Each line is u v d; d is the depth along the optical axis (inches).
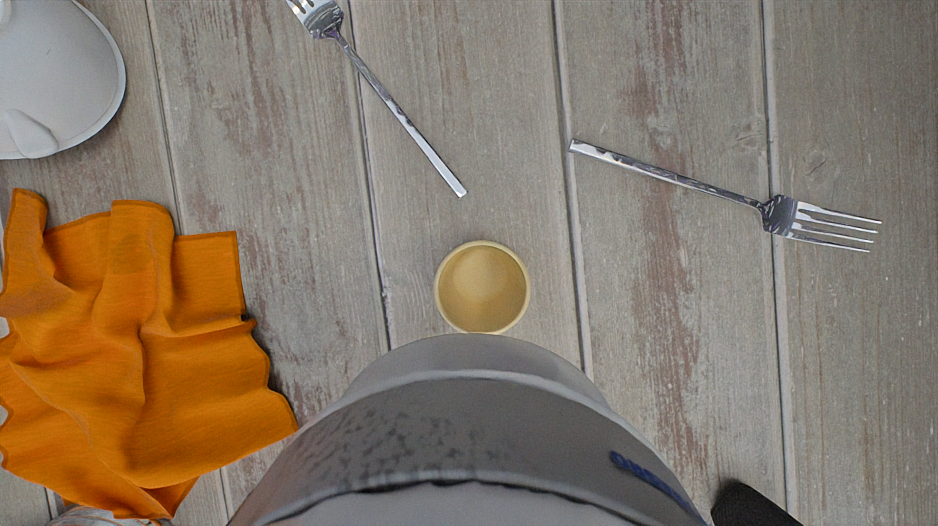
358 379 4.06
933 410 11.48
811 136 10.96
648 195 11.18
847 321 11.34
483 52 10.97
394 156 11.24
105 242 11.36
